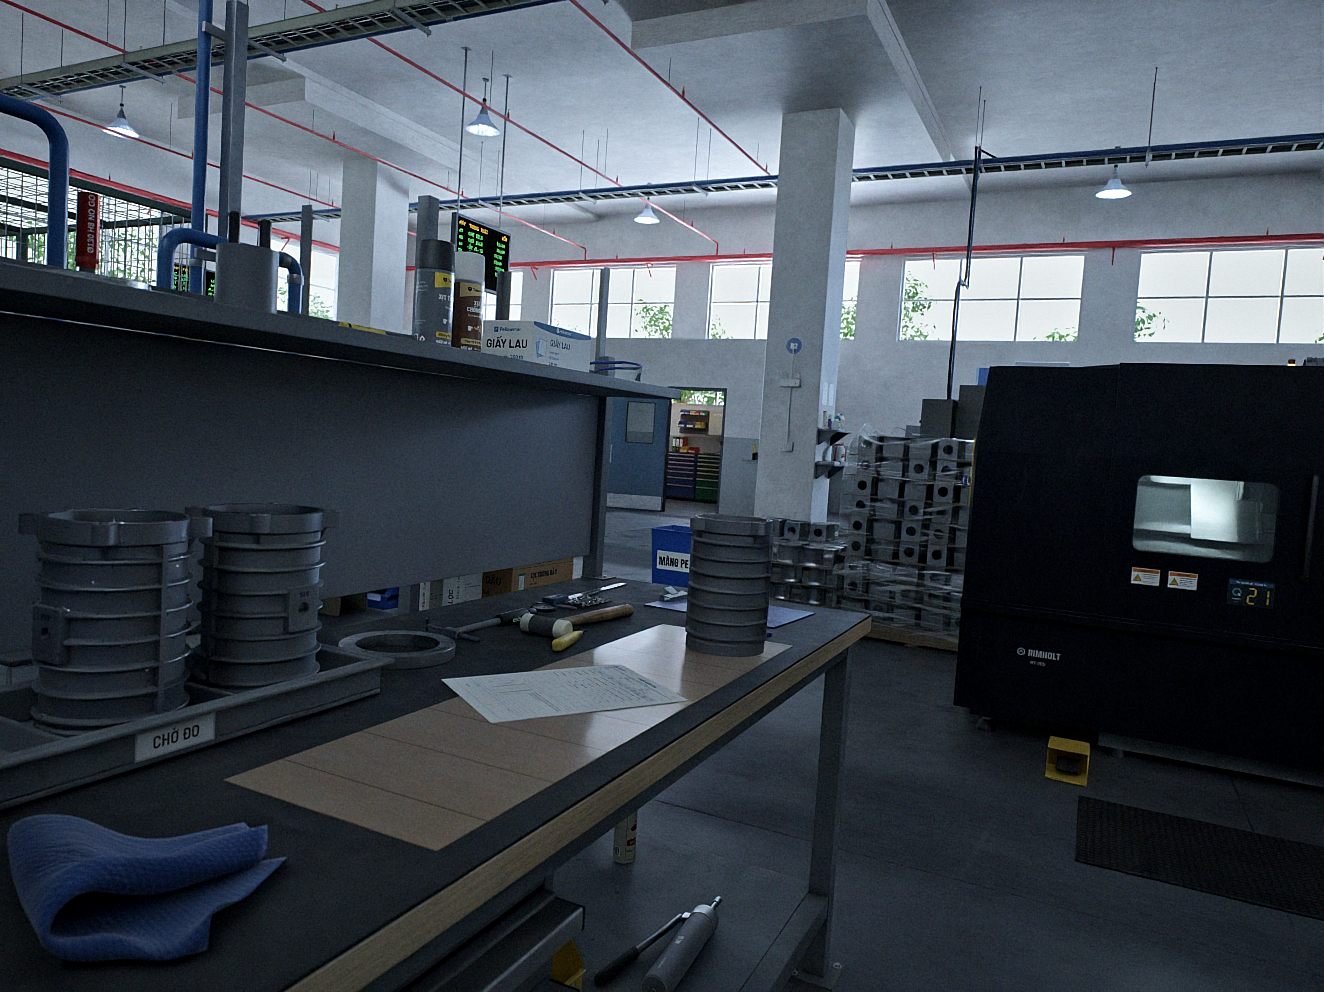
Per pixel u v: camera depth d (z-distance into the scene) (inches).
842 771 81.28
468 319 65.85
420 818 33.11
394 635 58.76
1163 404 145.78
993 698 153.11
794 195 468.82
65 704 36.16
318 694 43.76
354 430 61.78
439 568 71.02
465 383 72.03
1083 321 617.15
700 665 58.57
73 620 35.96
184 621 39.43
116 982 22.64
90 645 35.87
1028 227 631.46
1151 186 597.37
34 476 43.48
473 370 63.01
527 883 35.11
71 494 45.11
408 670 53.04
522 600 77.31
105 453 46.48
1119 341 607.63
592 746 41.98
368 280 600.91
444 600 107.52
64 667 35.92
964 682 155.16
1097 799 129.02
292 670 44.18
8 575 42.80
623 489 600.44
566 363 74.19
